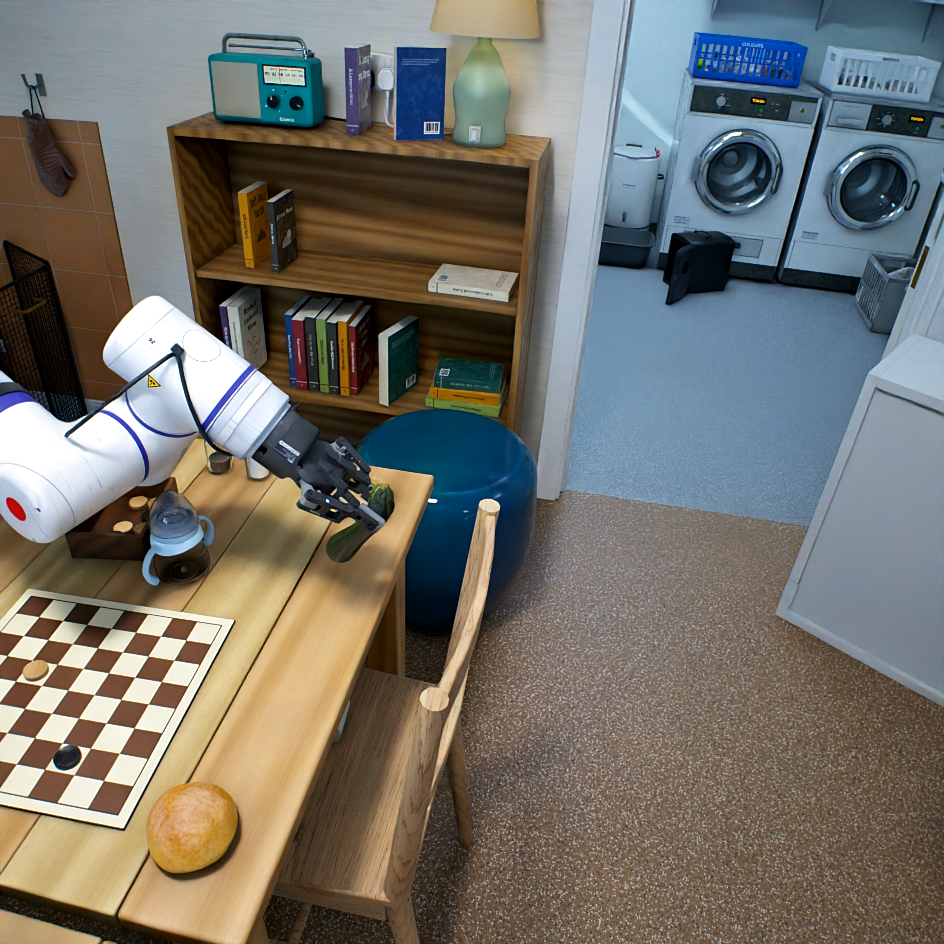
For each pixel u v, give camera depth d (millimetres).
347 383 2139
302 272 2012
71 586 1030
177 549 1003
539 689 1858
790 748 1748
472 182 1976
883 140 3871
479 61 1663
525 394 2328
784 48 3814
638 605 2121
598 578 2205
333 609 1025
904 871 1507
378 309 2228
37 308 2159
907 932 1405
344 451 951
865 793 1656
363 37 1856
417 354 2184
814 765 1712
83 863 719
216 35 1913
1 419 793
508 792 1621
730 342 3664
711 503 2546
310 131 1803
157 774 804
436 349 2265
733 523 2460
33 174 2211
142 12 1912
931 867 1516
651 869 1493
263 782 805
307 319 2055
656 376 3311
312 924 1371
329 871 1014
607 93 1812
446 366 2150
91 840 738
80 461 806
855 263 4239
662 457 2767
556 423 2345
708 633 2045
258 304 2194
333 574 1082
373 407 2122
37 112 2110
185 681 905
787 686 1904
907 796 1653
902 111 3777
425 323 2225
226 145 2038
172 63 1971
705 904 1439
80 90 2054
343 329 2047
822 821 1596
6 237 2347
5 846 726
